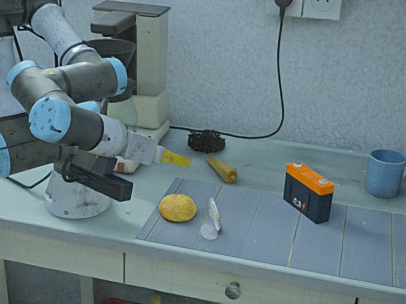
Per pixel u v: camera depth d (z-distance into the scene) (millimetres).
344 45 1453
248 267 1079
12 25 1073
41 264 1245
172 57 1572
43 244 1222
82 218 1186
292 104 1543
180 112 1628
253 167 1424
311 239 1158
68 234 1148
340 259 1103
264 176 1385
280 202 1279
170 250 1106
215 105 1596
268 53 1506
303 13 1407
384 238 1174
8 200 1233
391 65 1445
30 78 931
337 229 1194
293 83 1521
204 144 1471
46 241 1217
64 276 1962
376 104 1491
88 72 982
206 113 1611
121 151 990
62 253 1219
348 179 1393
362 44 1442
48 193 1216
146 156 1029
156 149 1047
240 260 1086
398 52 1429
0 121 1046
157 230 1159
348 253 1122
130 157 997
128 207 1232
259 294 1139
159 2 1522
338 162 1471
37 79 930
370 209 1272
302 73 1505
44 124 871
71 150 908
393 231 1198
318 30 1454
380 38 1426
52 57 1656
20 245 1238
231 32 1507
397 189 1319
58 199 1176
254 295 1143
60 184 1172
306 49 1479
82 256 1210
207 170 1398
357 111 1509
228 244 1128
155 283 1189
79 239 1147
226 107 1590
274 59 1508
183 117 1632
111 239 1128
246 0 1467
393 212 1268
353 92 1493
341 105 1513
